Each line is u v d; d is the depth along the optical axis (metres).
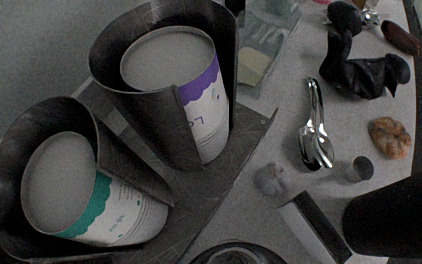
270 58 0.398
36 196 0.144
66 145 0.164
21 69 0.206
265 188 0.267
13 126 0.139
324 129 0.332
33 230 0.144
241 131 0.339
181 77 0.185
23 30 0.181
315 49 0.424
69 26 0.238
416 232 0.119
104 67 0.194
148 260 0.259
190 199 0.296
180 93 0.176
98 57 0.181
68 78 0.284
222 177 0.307
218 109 0.232
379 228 0.173
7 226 0.115
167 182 0.310
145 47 0.212
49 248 0.139
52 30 0.219
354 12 0.374
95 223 0.144
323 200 0.280
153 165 0.324
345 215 0.254
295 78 0.387
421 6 1.791
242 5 0.410
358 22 0.383
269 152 0.323
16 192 0.146
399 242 0.141
